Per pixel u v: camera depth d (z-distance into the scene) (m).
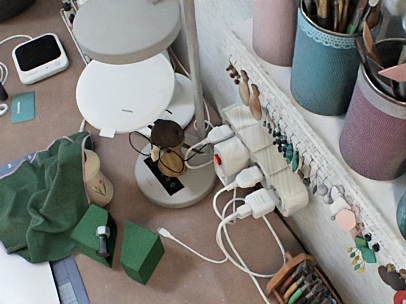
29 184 0.988
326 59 0.422
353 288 0.794
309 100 0.477
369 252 0.445
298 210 0.811
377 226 0.420
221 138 0.876
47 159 0.994
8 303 0.841
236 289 0.850
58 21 1.280
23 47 1.202
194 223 0.926
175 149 0.875
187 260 0.885
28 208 0.900
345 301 0.854
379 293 0.705
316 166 0.490
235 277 0.862
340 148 0.459
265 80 0.517
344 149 0.448
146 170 0.967
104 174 0.998
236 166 0.843
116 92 0.838
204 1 0.870
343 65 0.423
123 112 0.823
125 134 1.052
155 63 0.855
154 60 0.858
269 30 0.491
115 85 0.843
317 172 0.495
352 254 0.471
